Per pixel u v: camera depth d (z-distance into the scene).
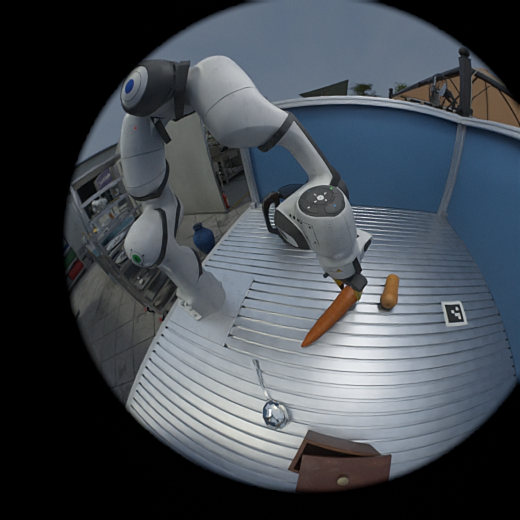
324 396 0.310
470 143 0.525
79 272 1.517
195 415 0.230
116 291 1.440
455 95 1.845
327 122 0.739
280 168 0.952
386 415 0.246
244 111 0.188
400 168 0.817
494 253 0.443
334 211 0.229
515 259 0.319
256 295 0.565
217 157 4.025
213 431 0.206
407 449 0.157
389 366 0.349
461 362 0.294
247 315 0.503
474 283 0.492
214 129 0.198
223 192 2.854
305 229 0.261
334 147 0.823
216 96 0.160
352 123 0.719
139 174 0.205
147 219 0.258
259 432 0.228
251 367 0.380
